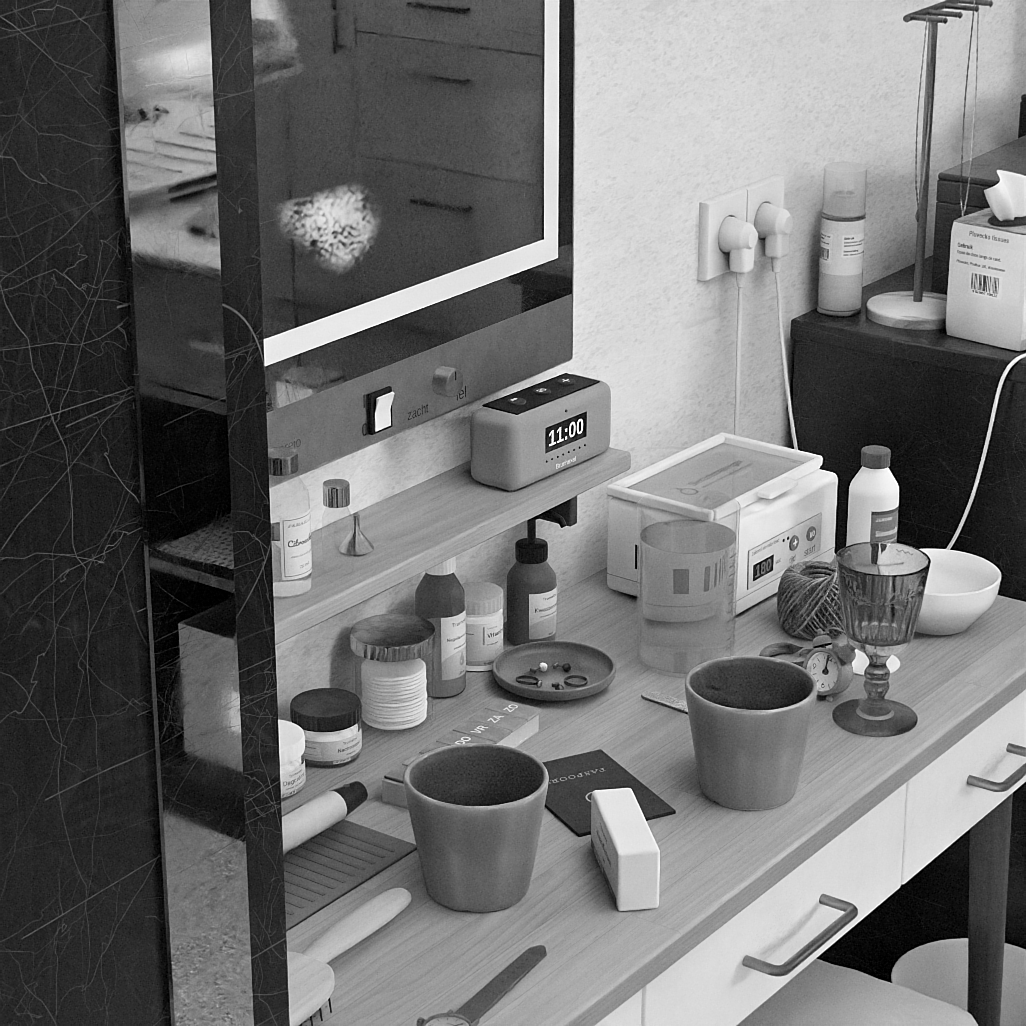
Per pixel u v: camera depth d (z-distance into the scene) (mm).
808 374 2766
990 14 3025
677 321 2588
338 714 2106
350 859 1969
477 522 2186
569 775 2101
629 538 2435
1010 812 2483
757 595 2429
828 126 2760
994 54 3056
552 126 2268
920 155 2953
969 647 2352
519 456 2239
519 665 2297
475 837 1860
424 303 2168
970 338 2671
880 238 2914
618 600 2458
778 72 2649
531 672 2292
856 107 2802
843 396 2748
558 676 2284
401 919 1889
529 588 2326
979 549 2703
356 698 2136
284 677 2182
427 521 2188
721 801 2053
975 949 2537
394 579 2094
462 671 2250
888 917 2914
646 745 2161
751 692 2102
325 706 2121
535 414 2249
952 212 2795
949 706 2233
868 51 2798
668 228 2537
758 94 2625
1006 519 2673
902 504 2743
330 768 2122
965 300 2661
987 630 2389
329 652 2227
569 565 2517
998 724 2313
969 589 2423
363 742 2168
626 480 2447
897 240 2950
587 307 2447
